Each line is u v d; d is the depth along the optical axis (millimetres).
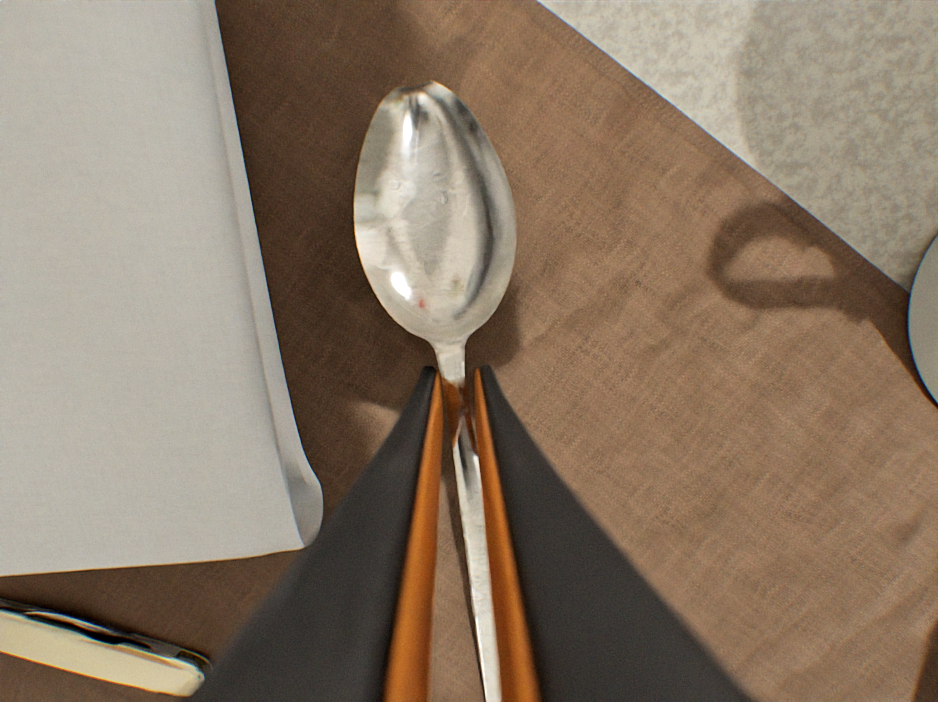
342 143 102
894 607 107
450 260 100
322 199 104
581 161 101
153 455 78
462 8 99
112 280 66
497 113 101
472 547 98
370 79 101
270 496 84
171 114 63
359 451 109
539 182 102
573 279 103
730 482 107
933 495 105
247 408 78
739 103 100
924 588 107
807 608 108
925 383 100
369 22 100
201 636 114
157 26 60
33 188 63
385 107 88
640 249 102
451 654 113
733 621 109
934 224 101
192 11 65
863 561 107
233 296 74
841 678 109
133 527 84
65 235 65
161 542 86
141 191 63
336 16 100
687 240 102
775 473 106
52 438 78
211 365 73
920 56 98
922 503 105
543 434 107
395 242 98
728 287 103
